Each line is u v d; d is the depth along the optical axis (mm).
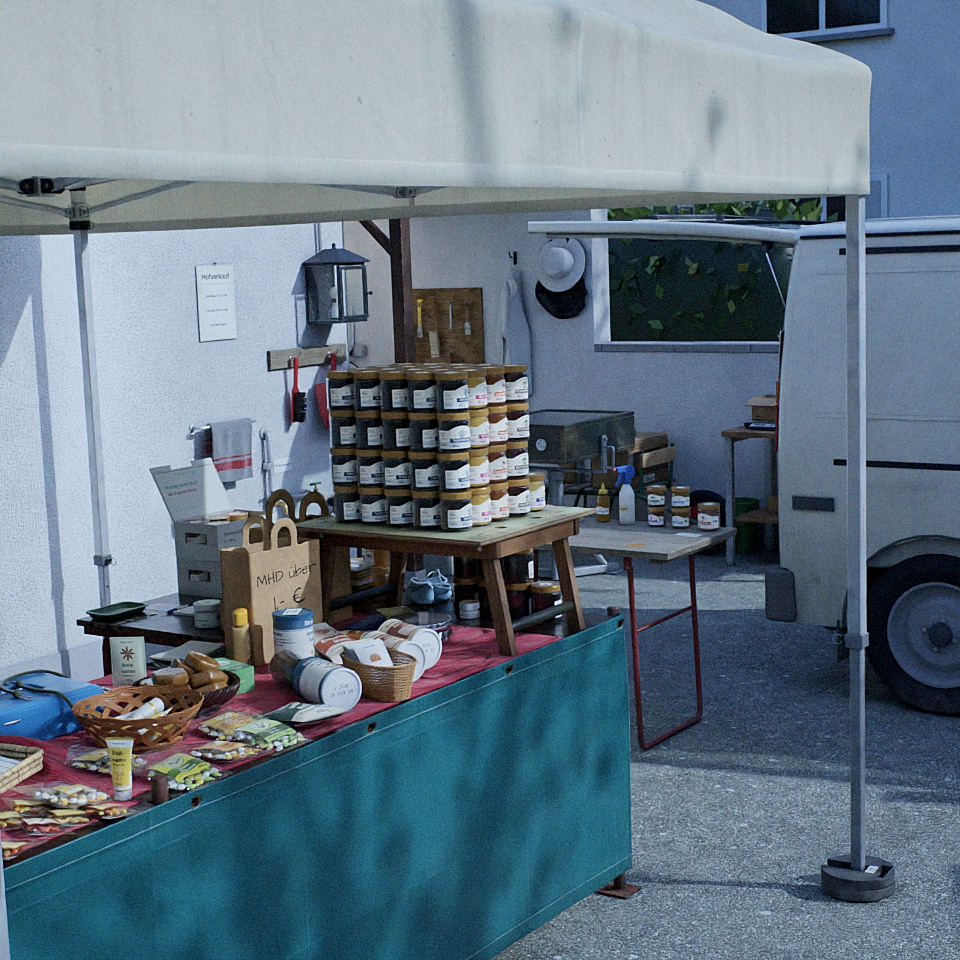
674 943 4267
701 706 6256
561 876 4244
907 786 5419
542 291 10297
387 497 4183
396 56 2605
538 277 10268
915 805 5236
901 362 6088
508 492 4273
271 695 3774
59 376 6115
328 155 2478
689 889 4620
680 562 9367
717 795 5397
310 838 3388
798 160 3920
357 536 4247
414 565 8838
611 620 4397
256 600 4038
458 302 10697
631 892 4593
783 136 3843
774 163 3808
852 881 4478
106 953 2929
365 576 4665
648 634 7663
